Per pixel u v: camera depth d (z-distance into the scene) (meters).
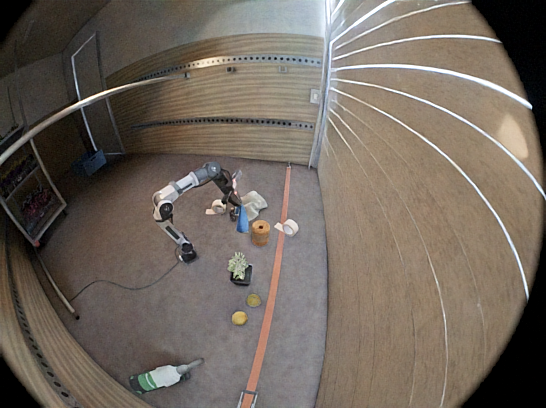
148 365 0.402
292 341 0.539
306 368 0.435
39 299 0.318
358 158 0.580
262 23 0.838
